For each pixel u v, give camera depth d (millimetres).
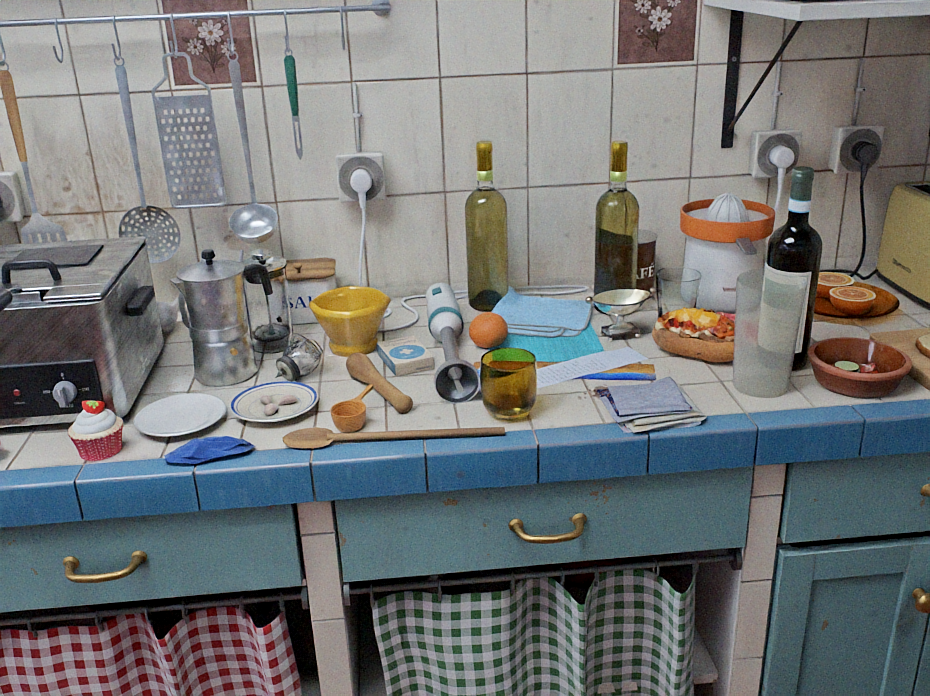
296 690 1375
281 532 1251
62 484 1174
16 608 1260
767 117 1681
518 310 1635
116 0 1500
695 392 1343
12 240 1640
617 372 1411
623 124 1661
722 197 1586
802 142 1706
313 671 1540
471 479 1229
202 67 1554
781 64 1646
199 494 1198
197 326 1388
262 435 1269
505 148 1658
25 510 1183
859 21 1627
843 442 1262
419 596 1371
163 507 1201
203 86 1566
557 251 1746
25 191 1608
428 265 1733
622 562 1714
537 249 1741
